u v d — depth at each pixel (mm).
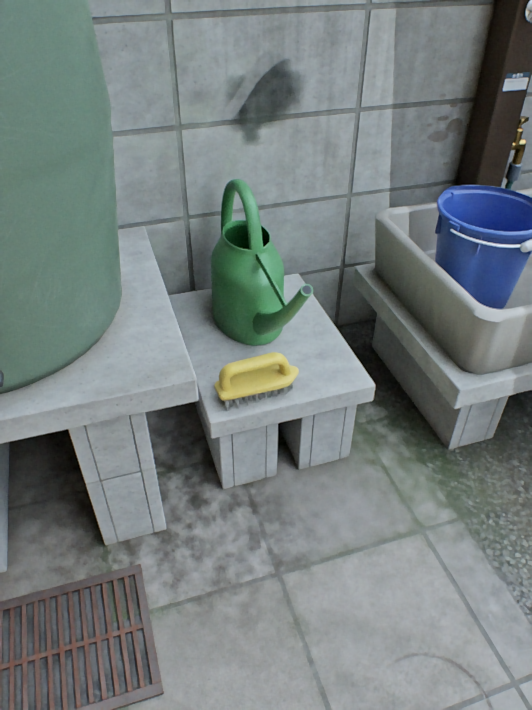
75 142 672
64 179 676
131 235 1164
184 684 910
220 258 1146
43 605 1007
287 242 1408
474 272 1146
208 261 1372
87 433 907
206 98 1139
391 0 1130
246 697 896
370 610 1005
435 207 1360
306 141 1261
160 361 861
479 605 1011
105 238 807
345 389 1099
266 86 1159
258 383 1058
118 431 925
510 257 1111
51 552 1089
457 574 1057
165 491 1199
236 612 1002
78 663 932
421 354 1199
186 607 1008
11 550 1091
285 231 1387
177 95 1121
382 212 1324
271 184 1299
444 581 1047
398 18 1156
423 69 1240
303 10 1095
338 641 964
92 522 1140
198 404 1323
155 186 1218
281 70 1149
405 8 1149
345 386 1105
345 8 1116
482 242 1078
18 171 620
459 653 948
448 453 1282
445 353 1169
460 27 1207
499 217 1246
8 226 646
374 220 1448
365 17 1138
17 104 591
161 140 1162
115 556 1083
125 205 1223
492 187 1226
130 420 920
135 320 940
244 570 1063
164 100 1116
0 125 586
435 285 1135
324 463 1259
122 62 1052
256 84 1152
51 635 965
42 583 1040
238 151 1227
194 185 1244
